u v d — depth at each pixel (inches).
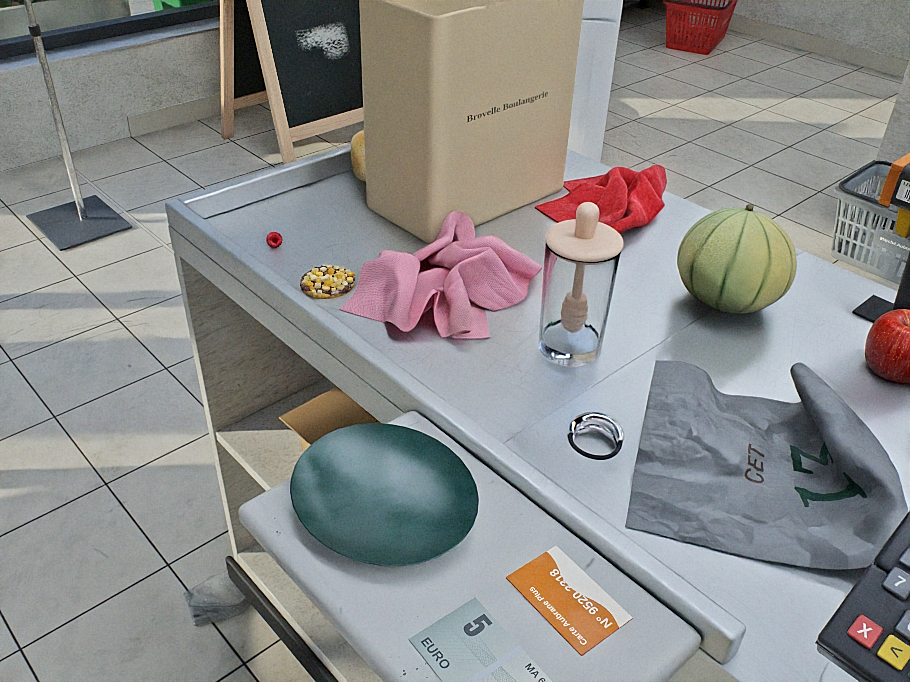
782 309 39.97
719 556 27.95
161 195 119.94
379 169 44.63
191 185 122.71
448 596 25.35
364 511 27.75
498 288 39.64
